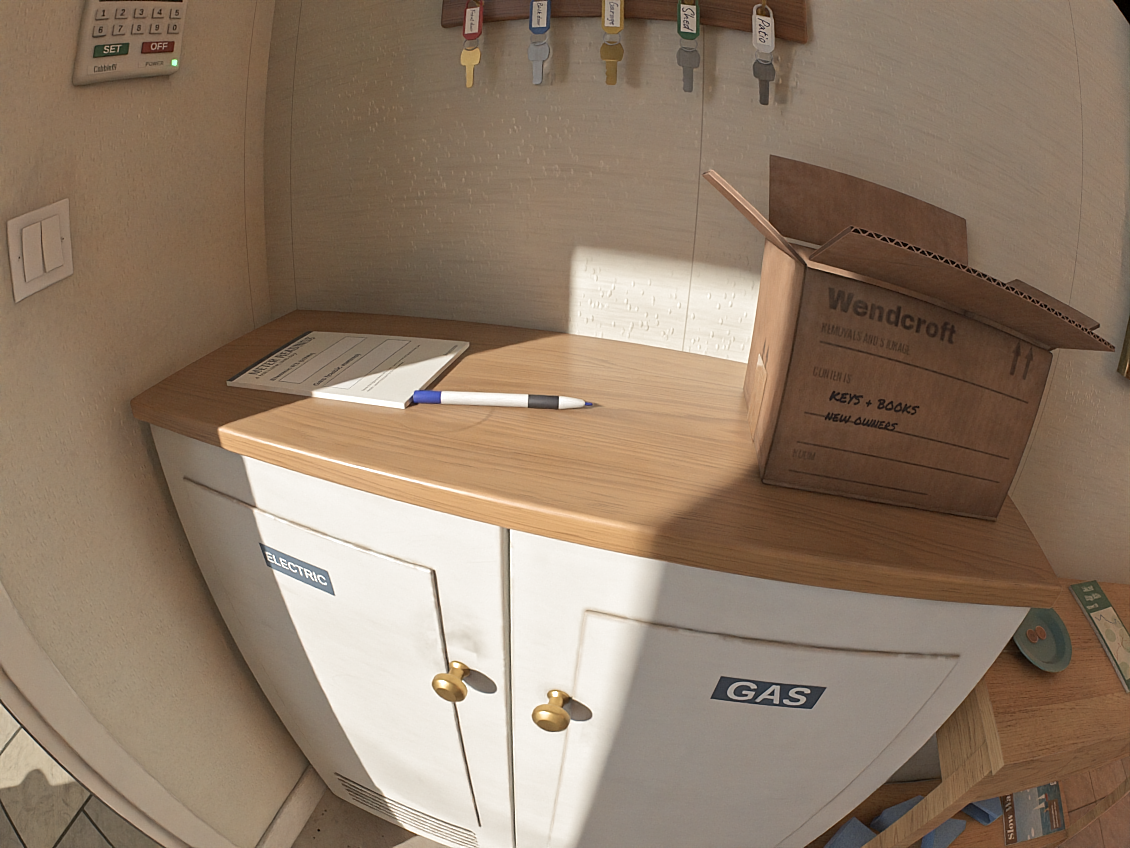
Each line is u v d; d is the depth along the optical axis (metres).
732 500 0.309
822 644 0.302
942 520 0.285
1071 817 0.452
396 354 0.490
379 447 0.348
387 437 0.360
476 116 0.487
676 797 0.441
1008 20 0.199
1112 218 0.239
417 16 0.435
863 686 0.304
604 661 0.359
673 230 0.491
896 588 0.250
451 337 0.550
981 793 0.301
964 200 0.352
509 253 0.554
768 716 0.344
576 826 0.544
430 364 0.468
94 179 0.316
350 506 0.369
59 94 0.214
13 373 0.275
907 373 0.262
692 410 0.417
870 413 0.282
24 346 0.284
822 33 0.329
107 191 0.341
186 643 0.573
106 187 0.337
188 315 0.529
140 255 0.423
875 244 0.185
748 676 0.328
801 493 0.316
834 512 0.297
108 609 0.429
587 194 0.499
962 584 0.233
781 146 0.412
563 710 0.377
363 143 0.533
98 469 0.416
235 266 0.591
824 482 0.312
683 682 0.348
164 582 0.535
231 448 0.369
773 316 0.341
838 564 0.257
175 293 0.497
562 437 0.369
